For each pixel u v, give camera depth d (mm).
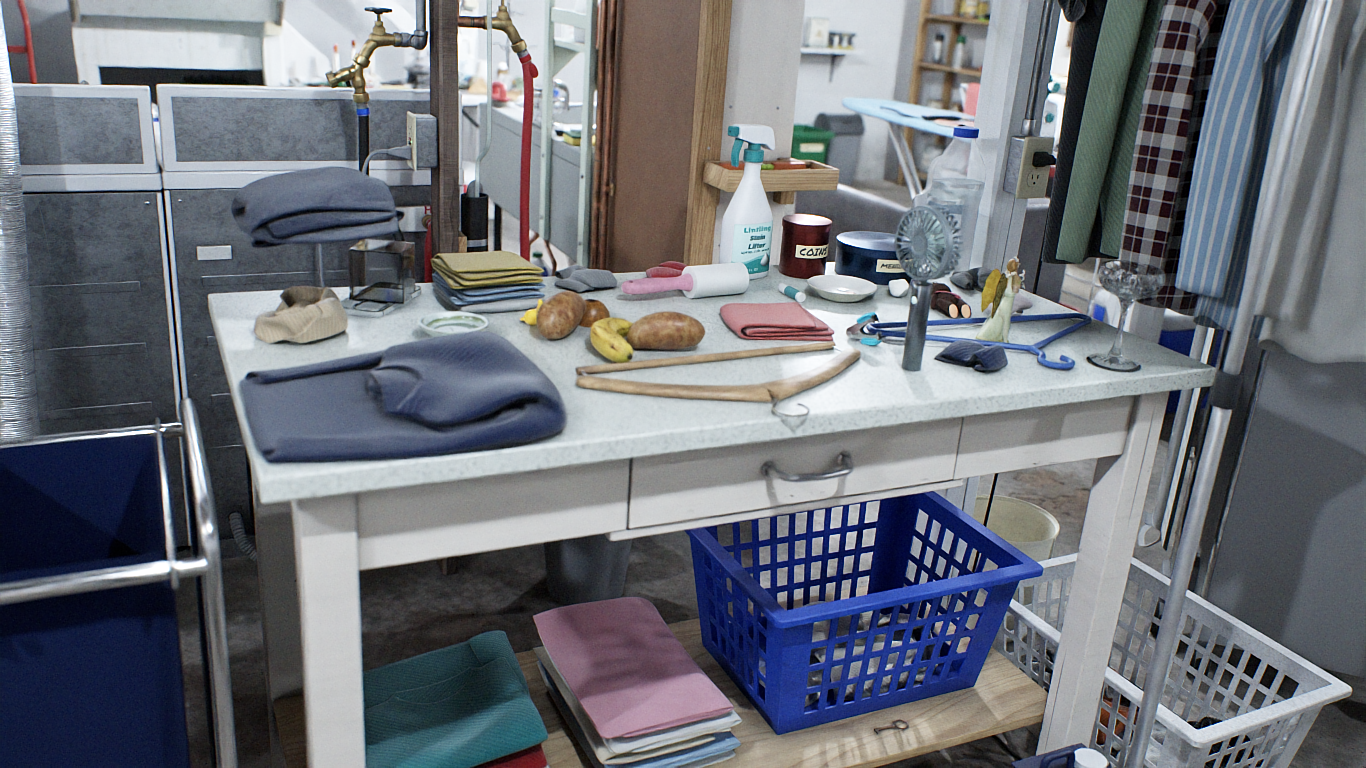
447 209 2460
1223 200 1685
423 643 2490
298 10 6479
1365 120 1558
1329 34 1514
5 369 2279
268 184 1547
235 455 2729
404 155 2415
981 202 2214
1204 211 1706
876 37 8119
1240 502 2430
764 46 2765
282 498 1174
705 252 2846
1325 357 1696
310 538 1245
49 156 2352
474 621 2585
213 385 2651
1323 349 1685
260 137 2510
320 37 6576
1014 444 1670
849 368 1606
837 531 2205
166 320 2559
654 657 1904
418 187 2696
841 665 1980
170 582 1231
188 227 2512
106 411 2568
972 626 2656
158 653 1246
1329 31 1513
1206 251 1714
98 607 1197
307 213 1474
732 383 1515
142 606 1218
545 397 1301
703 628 2106
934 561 2165
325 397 1351
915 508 2220
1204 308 1769
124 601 1206
